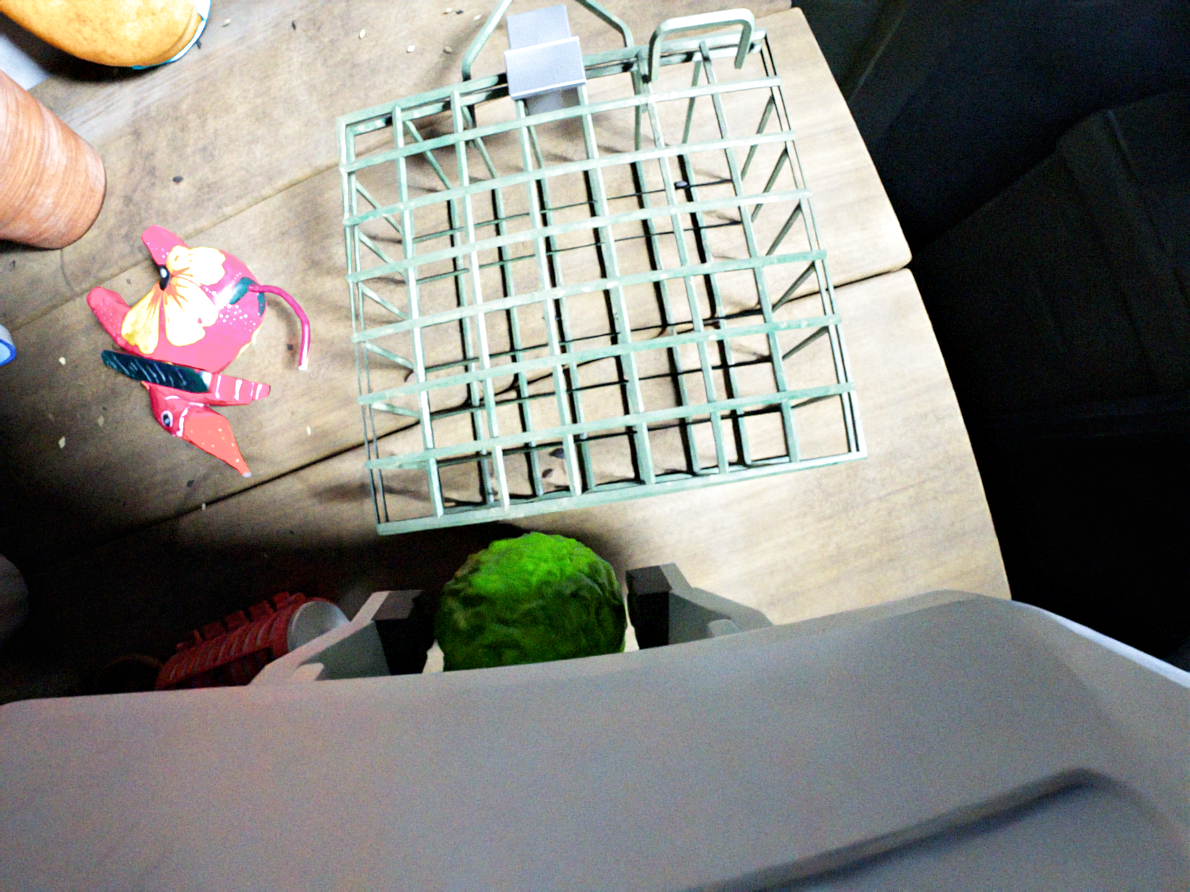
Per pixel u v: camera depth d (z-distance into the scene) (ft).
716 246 0.480
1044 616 0.199
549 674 0.207
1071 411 1.371
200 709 0.178
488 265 0.485
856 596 0.467
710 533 0.479
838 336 0.329
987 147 1.908
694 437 0.474
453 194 0.344
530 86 0.331
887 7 0.991
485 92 0.359
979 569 0.457
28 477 0.543
